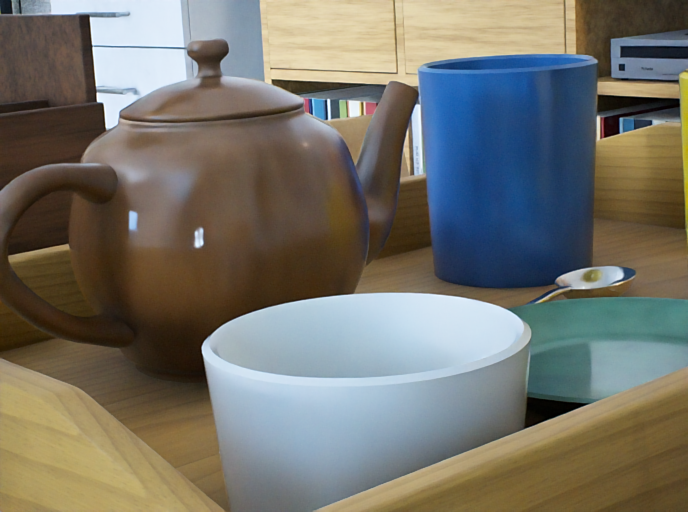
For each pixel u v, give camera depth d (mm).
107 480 301
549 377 468
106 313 499
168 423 462
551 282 620
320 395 342
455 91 606
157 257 474
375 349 425
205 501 288
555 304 526
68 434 311
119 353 549
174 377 505
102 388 505
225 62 2917
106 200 483
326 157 494
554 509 327
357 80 2627
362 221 509
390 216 567
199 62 510
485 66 671
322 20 2670
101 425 310
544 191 609
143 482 292
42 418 319
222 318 480
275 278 478
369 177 566
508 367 358
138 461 299
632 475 346
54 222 641
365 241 513
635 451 345
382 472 346
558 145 606
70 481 314
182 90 499
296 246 480
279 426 350
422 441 346
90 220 490
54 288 573
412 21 2486
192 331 484
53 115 634
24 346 567
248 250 473
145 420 466
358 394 340
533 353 496
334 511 288
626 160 742
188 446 439
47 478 323
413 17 2483
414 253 700
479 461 312
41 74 681
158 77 2932
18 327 565
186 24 2841
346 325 424
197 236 471
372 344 425
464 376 346
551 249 616
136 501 293
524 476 318
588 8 2231
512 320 390
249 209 473
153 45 2925
